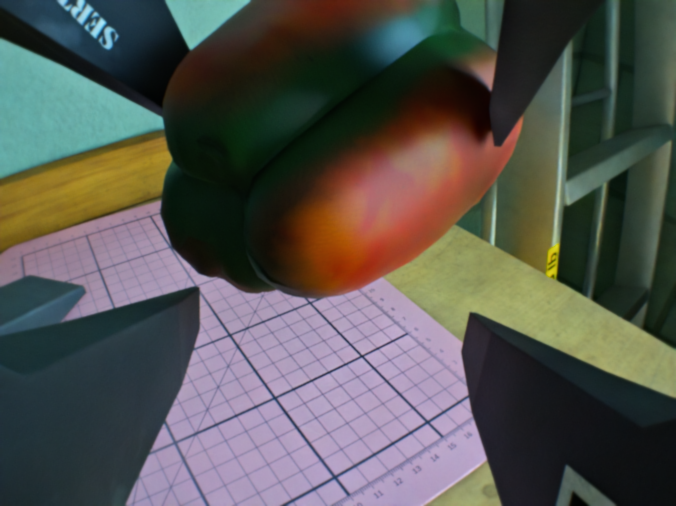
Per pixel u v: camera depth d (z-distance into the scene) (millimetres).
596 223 766
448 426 212
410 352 251
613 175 502
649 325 855
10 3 76
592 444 58
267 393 227
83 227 346
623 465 52
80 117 339
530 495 71
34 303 243
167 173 104
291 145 85
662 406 56
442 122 89
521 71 70
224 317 270
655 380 234
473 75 96
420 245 99
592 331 268
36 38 85
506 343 84
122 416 71
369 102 87
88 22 92
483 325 95
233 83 81
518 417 78
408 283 304
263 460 196
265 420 214
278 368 240
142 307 82
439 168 90
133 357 73
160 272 303
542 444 70
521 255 480
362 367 242
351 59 88
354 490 186
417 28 96
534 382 74
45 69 305
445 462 197
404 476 191
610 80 655
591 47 765
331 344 255
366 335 261
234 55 83
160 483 184
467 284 304
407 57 94
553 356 77
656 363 245
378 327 266
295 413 218
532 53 65
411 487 187
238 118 81
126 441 73
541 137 420
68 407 57
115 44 99
